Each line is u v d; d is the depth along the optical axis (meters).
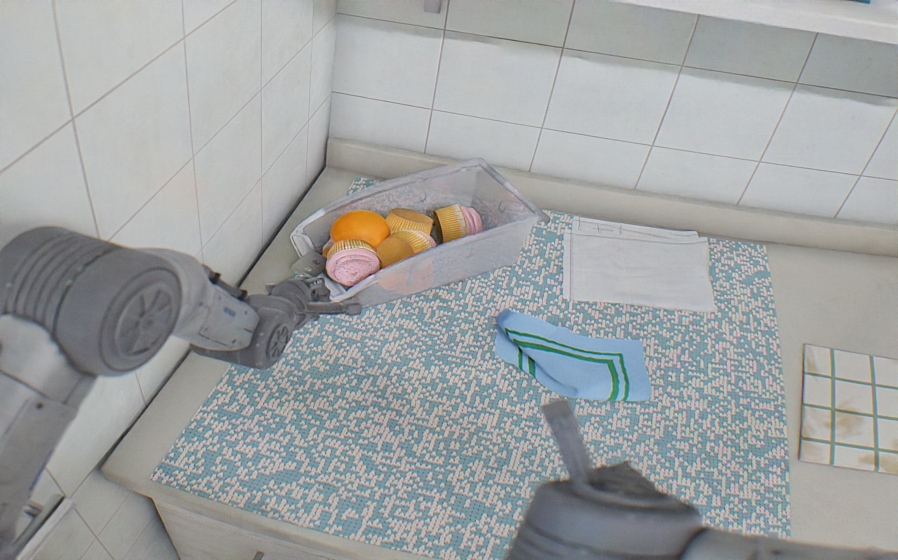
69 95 0.469
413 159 1.048
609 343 0.751
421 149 1.062
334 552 0.518
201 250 0.732
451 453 0.613
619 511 0.173
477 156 1.035
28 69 0.424
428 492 0.567
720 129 0.887
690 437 0.607
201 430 0.637
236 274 0.850
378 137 1.078
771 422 0.610
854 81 0.793
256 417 0.658
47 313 0.328
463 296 0.840
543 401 0.675
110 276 0.337
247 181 0.818
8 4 0.397
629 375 0.692
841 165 0.845
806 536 0.461
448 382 0.707
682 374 0.695
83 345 0.317
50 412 0.307
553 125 0.970
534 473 0.583
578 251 0.914
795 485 0.524
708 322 0.772
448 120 1.023
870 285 0.800
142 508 0.708
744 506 0.511
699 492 0.537
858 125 0.814
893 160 0.814
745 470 0.554
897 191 0.828
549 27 0.908
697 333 0.756
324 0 0.939
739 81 0.850
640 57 0.883
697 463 0.573
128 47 0.527
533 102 0.964
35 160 0.446
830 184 0.862
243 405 0.673
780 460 0.558
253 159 0.821
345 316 0.807
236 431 0.639
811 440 0.574
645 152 0.940
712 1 0.606
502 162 1.025
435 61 0.987
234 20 0.693
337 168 1.105
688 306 0.791
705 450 0.587
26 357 0.314
